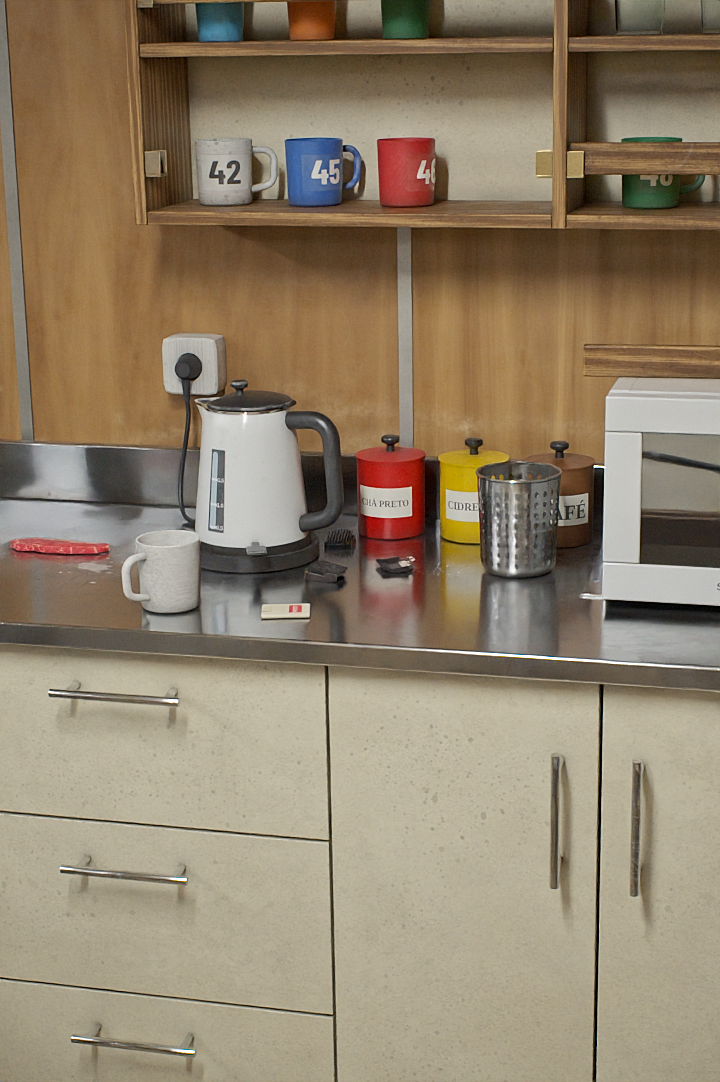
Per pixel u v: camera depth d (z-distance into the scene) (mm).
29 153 2779
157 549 2301
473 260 2660
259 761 2310
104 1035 2473
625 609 2316
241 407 2468
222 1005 2417
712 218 2369
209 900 2380
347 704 2261
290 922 2359
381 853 2303
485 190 2622
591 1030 2297
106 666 2327
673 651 2160
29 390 2878
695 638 2204
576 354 2660
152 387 2830
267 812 2326
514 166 2603
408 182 2525
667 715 2166
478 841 2266
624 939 2254
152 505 2858
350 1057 2390
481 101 2591
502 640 2209
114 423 2861
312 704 2272
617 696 2174
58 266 2816
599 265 2618
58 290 2826
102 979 2450
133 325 2812
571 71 2398
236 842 2348
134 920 2415
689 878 2213
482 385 2705
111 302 2810
